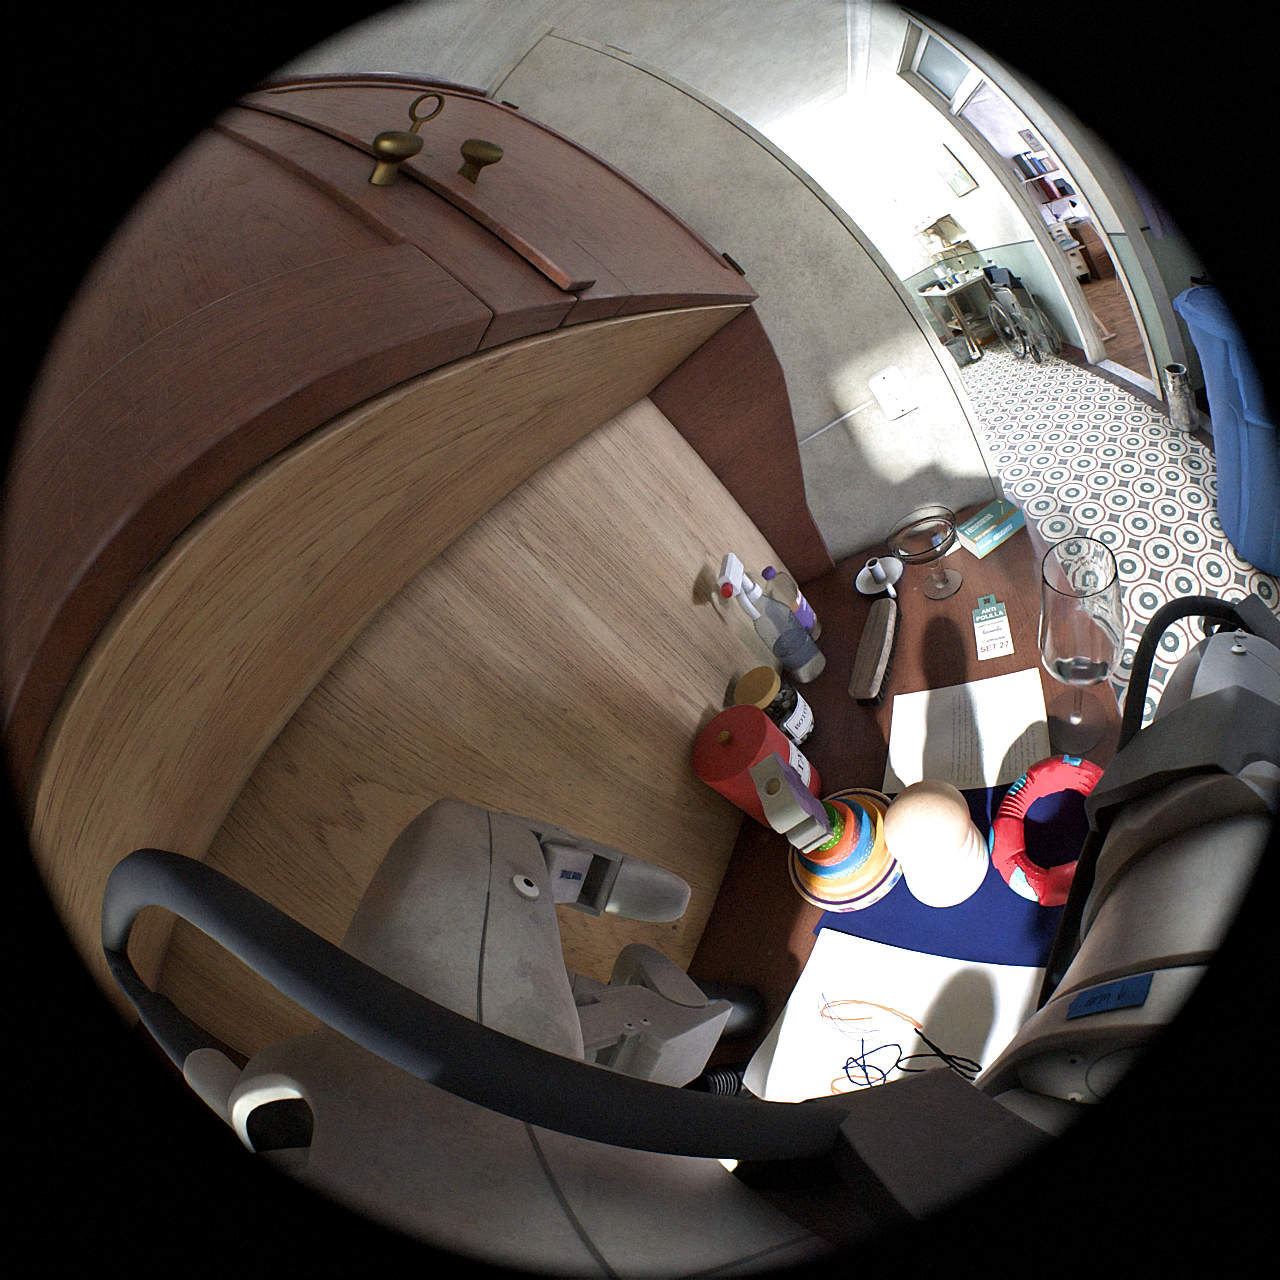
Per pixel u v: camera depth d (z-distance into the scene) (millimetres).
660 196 410
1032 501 1260
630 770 420
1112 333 917
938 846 184
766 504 740
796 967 294
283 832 184
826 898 322
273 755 199
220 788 126
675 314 257
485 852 63
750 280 487
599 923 331
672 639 524
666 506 603
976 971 162
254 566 79
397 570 249
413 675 300
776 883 399
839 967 263
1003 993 124
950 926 216
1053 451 1249
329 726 239
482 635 355
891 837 215
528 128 245
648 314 218
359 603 217
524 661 377
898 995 198
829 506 740
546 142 247
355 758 246
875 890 289
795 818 276
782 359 572
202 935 88
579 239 170
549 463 470
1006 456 1562
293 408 57
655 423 660
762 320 534
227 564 65
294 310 51
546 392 211
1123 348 812
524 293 110
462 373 112
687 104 247
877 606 557
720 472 731
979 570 471
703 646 562
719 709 547
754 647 651
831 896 319
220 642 79
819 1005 241
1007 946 157
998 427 1746
